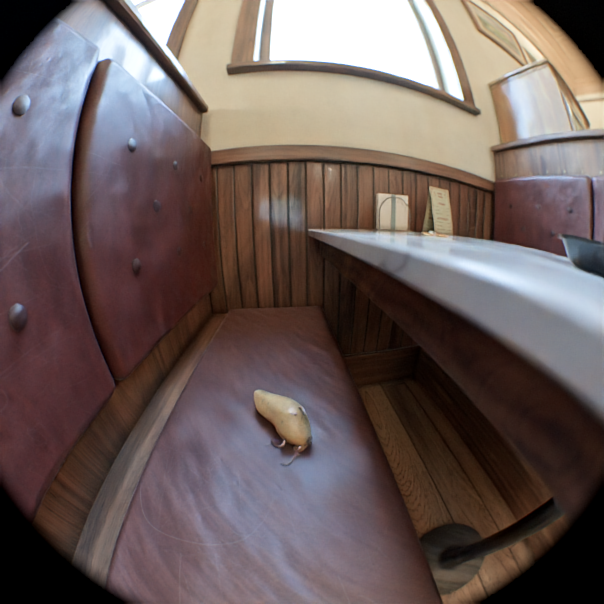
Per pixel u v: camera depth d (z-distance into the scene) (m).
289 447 0.240
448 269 0.086
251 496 0.164
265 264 0.762
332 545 0.103
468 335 0.109
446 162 0.695
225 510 0.140
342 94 0.599
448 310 0.131
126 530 0.065
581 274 0.058
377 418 0.745
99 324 0.191
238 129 0.617
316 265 0.778
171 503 0.129
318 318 0.657
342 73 0.562
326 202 0.717
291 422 0.240
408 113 0.628
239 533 0.114
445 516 0.274
